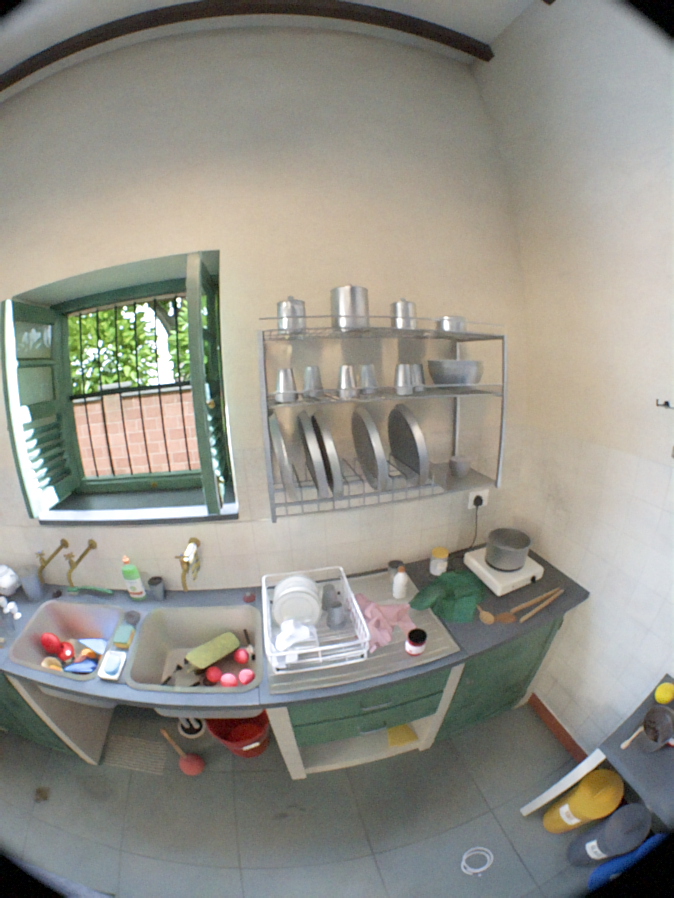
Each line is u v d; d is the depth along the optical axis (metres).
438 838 0.534
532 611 0.939
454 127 1.040
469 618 1.001
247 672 0.984
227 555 1.252
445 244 1.167
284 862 0.471
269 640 0.917
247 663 1.090
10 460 0.981
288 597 0.998
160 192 0.914
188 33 0.645
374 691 0.820
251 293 1.078
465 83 0.971
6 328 0.778
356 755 1.023
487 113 1.037
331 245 1.091
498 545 1.314
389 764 0.999
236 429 1.168
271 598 1.220
